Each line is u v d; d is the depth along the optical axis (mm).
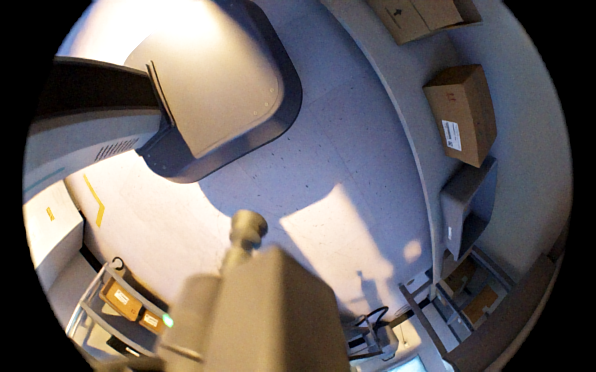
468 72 218
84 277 407
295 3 372
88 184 453
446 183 489
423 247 913
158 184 546
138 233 608
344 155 610
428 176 461
